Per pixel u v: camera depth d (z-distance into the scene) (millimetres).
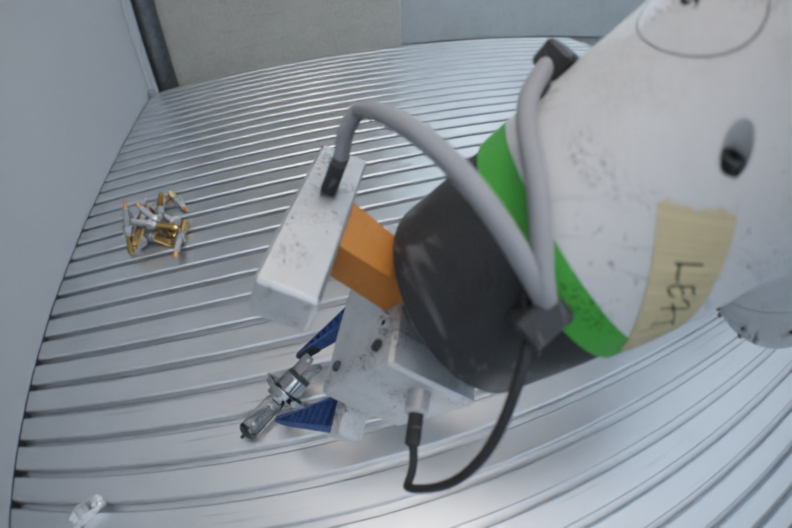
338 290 404
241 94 820
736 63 63
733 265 78
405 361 162
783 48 53
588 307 103
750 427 242
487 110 690
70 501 236
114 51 684
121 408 308
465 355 136
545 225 97
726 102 66
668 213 81
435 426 295
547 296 101
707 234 77
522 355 107
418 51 965
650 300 93
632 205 87
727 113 67
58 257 432
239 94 821
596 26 1784
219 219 500
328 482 276
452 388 170
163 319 384
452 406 178
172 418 303
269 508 250
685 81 74
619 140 88
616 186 89
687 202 78
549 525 227
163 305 398
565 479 251
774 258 73
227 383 333
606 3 1694
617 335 106
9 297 319
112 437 296
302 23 1085
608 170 90
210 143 660
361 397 188
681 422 275
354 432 198
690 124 74
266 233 475
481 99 727
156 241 467
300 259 140
